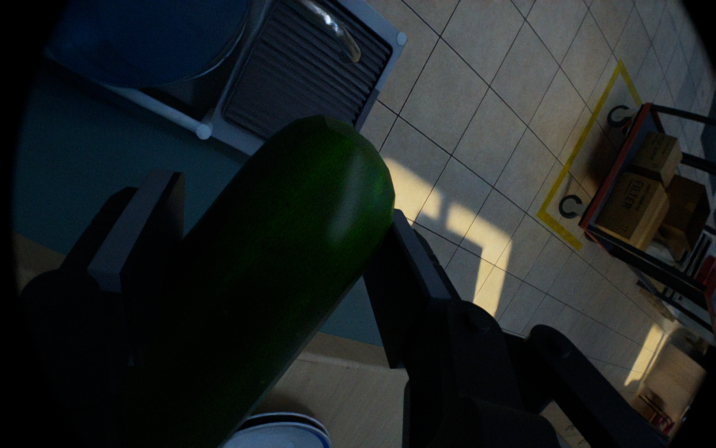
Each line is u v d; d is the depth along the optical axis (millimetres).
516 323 1935
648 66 1643
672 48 1699
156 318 64
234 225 65
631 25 1479
